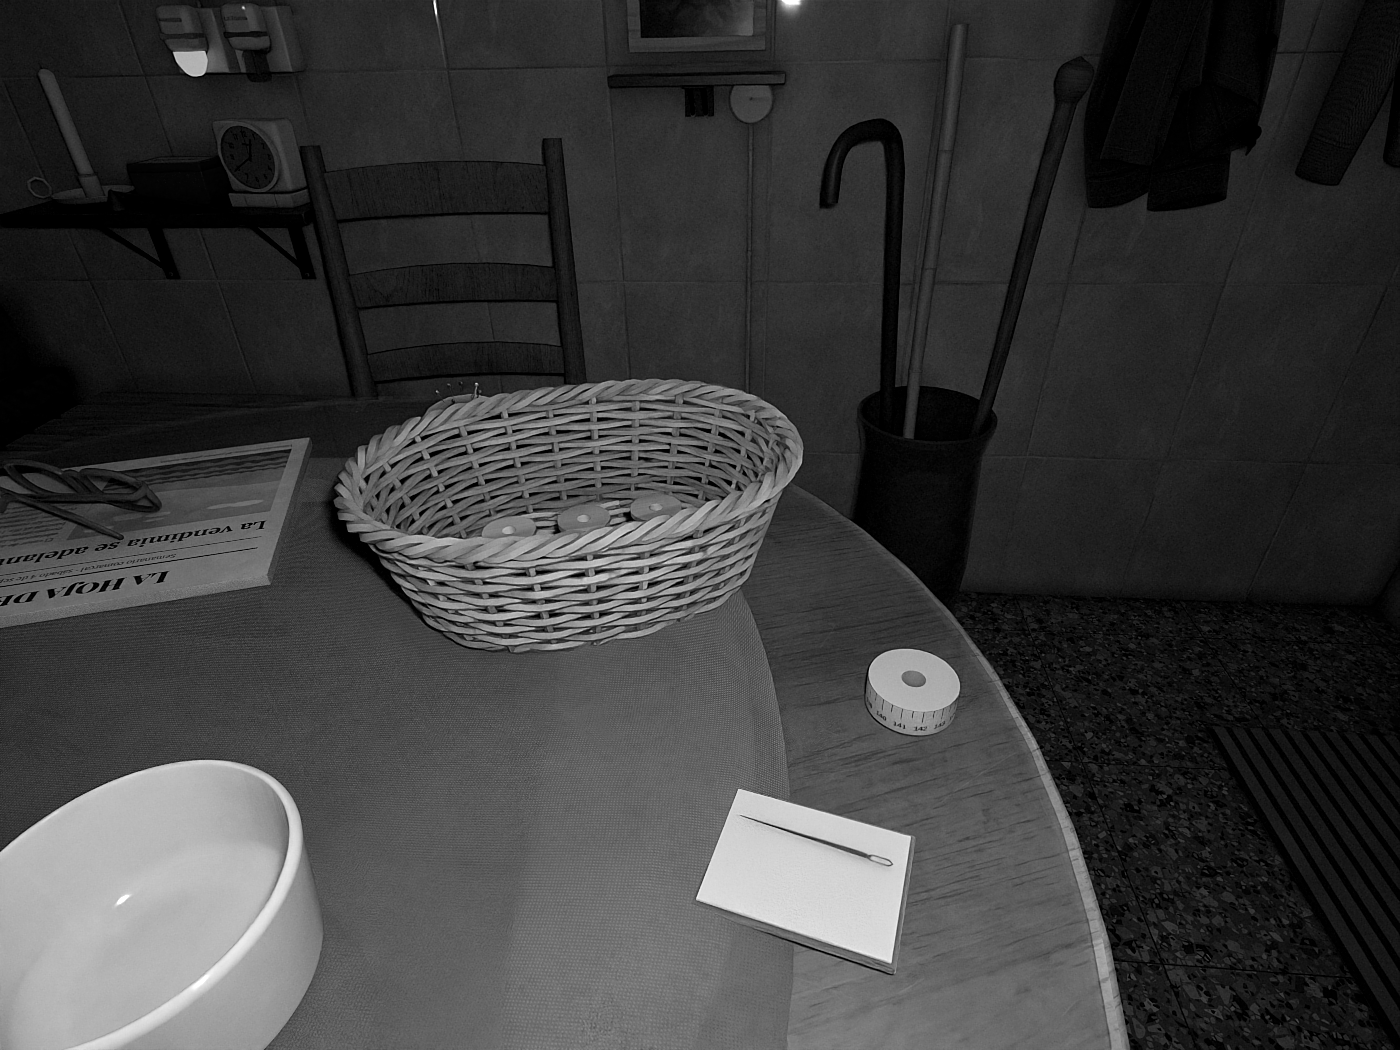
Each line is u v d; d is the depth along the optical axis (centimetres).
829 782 37.0
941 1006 28.6
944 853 33.8
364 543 54.1
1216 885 111.3
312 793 36.9
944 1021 28.2
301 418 72.2
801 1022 28.3
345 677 43.3
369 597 49.3
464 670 43.5
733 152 125.3
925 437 142.8
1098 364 138.8
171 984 28.6
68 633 47.0
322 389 154.9
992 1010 28.5
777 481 42.0
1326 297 129.4
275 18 117.0
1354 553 154.8
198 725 40.6
